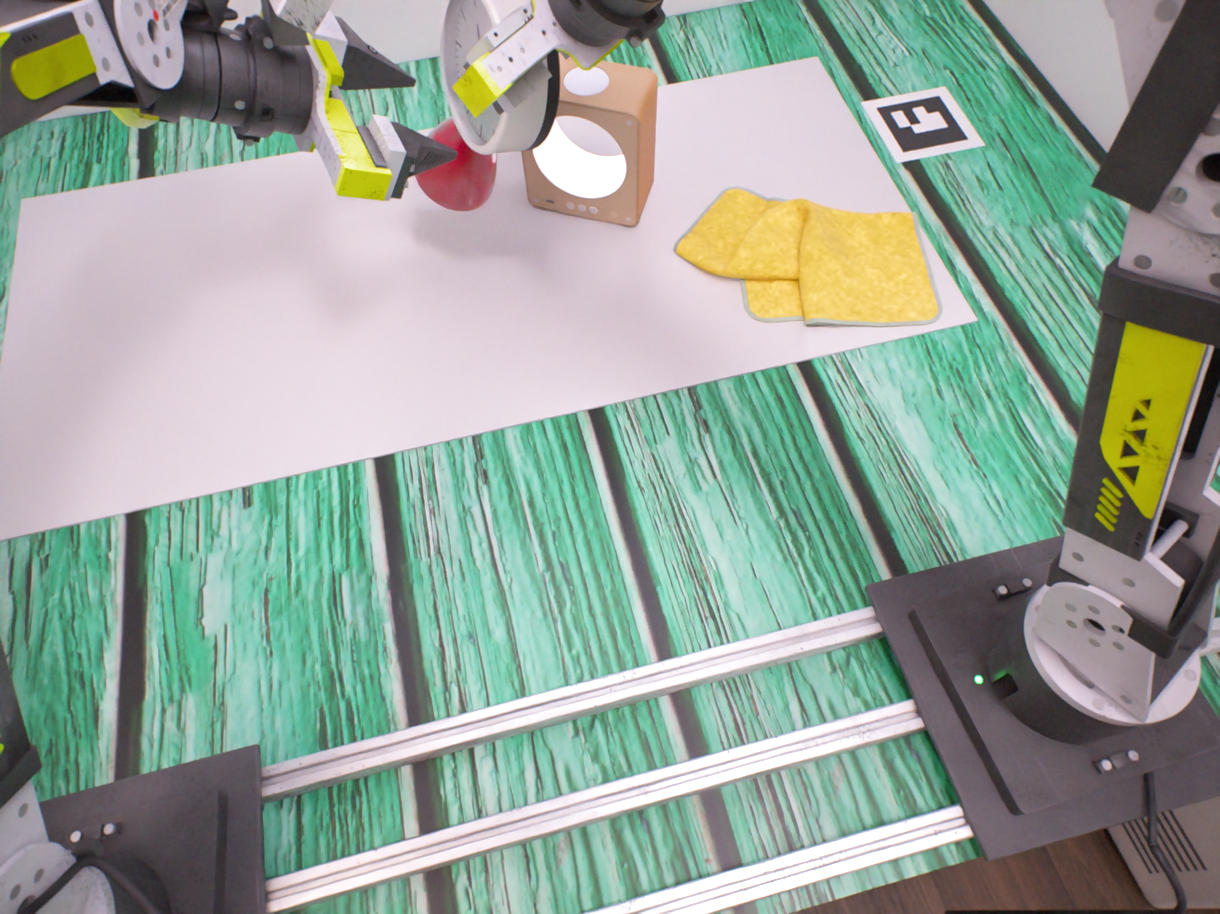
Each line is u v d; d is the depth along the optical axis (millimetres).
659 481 666
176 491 666
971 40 938
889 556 630
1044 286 759
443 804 548
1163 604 396
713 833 537
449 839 520
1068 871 1273
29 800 385
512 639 603
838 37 947
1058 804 518
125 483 671
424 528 649
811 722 570
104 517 657
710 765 538
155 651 604
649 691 562
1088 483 381
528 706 559
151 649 605
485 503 659
